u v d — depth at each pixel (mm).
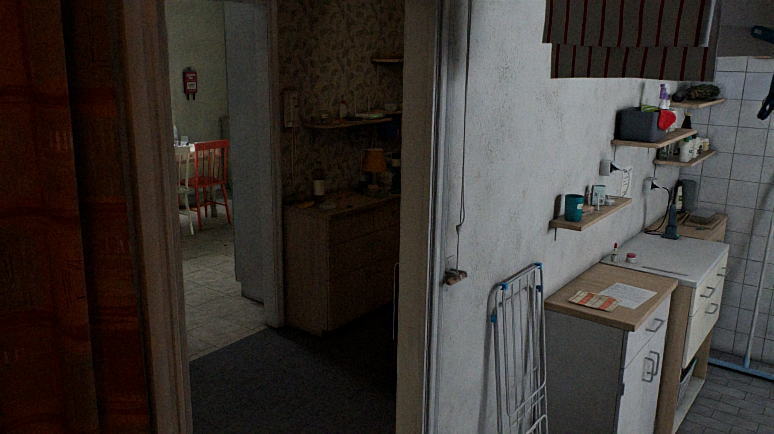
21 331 1002
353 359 3842
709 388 3583
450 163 1779
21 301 992
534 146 2206
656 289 2639
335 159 4457
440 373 1892
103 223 989
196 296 4768
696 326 2890
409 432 1947
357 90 4526
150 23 982
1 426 1002
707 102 3423
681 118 3797
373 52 4599
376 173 4586
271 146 3954
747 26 1470
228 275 5209
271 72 3848
